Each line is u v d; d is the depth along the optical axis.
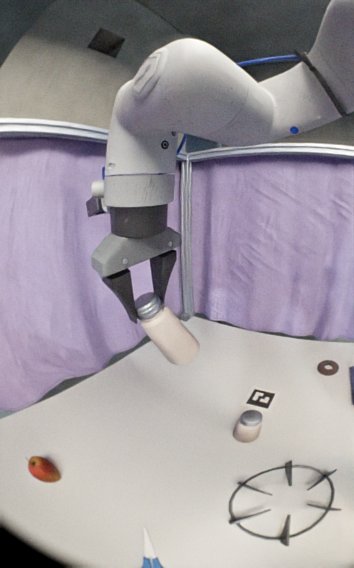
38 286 0.267
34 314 0.252
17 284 0.218
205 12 0.441
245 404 0.337
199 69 0.070
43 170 0.254
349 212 0.496
